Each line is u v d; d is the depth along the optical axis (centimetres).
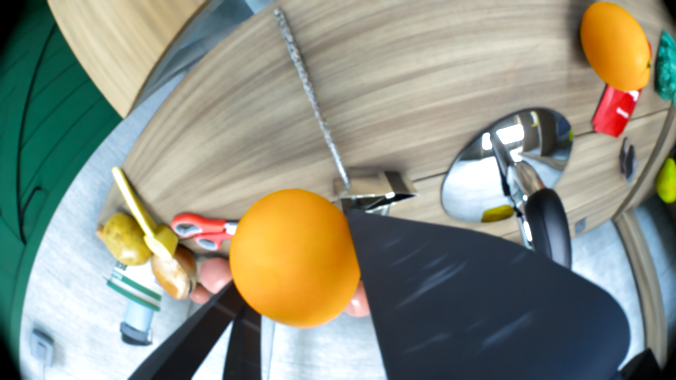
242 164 15.1
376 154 14.0
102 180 40.0
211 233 22.6
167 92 68.7
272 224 5.8
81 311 21.7
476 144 12.3
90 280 28.8
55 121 22.5
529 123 10.1
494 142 11.6
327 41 8.7
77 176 30.6
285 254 5.5
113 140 44.8
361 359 33.0
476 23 7.0
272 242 5.6
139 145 13.3
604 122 8.0
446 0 6.5
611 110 7.0
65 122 27.1
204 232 22.0
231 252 6.2
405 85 10.2
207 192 17.9
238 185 16.9
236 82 10.2
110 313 31.4
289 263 5.4
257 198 18.2
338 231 6.5
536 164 11.5
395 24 7.8
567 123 9.5
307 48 9.0
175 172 15.9
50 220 19.3
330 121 12.2
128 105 16.9
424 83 10.0
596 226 22.0
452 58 8.7
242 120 12.2
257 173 15.8
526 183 7.9
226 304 6.4
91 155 36.3
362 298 29.4
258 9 52.3
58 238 21.1
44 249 15.1
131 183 17.5
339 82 10.4
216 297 6.4
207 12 13.7
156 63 14.3
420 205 18.0
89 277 28.8
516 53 7.6
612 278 15.8
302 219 6.1
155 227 22.5
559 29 5.4
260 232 5.7
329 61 9.5
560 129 9.7
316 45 8.9
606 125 8.1
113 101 15.9
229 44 8.5
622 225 17.0
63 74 21.3
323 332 39.6
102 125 41.6
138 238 22.9
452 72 9.3
